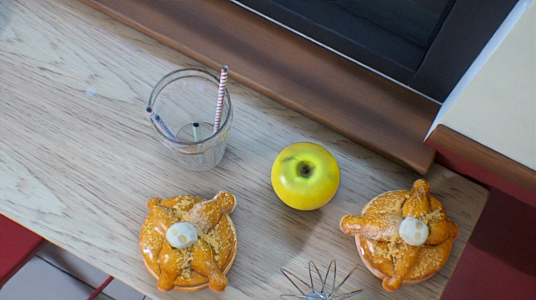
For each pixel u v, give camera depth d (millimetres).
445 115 769
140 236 820
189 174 884
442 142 814
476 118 739
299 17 867
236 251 849
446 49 763
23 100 908
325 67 892
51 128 898
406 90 884
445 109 798
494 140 763
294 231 866
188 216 809
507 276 1187
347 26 859
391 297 846
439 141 816
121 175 883
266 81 886
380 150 869
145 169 885
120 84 916
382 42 854
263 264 855
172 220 811
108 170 884
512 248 1047
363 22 861
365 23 861
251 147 894
